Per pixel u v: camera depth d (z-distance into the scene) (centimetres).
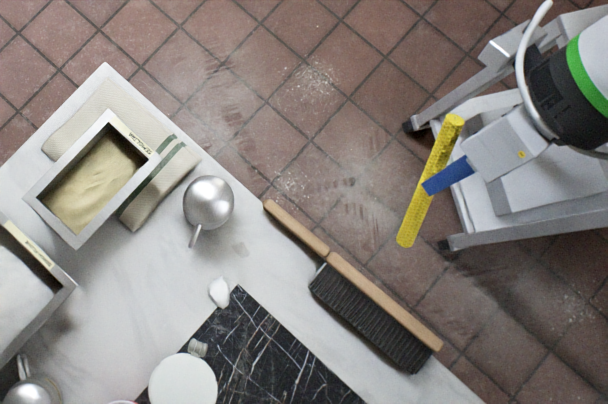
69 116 135.6
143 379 125.8
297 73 230.5
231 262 129.8
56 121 135.5
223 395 125.0
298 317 127.7
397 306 124.5
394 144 225.5
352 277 125.5
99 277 129.5
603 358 211.8
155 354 126.7
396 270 217.6
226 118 227.7
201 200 121.7
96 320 127.9
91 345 127.1
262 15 234.7
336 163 224.4
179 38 233.3
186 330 127.5
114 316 128.1
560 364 211.6
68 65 231.8
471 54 231.3
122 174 127.9
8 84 230.7
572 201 199.5
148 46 232.8
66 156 124.0
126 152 128.7
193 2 235.8
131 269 129.7
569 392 210.0
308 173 223.9
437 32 232.9
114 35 233.7
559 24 137.8
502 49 86.5
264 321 127.5
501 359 212.0
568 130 83.7
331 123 227.1
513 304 215.2
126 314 128.1
